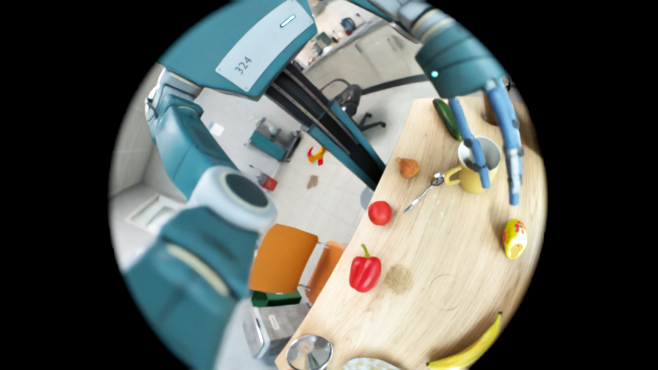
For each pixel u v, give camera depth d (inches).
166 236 2.22
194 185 5.54
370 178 30.53
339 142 22.41
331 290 14.74
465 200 9.28
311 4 37.49
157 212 115.58
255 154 116.50
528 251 4.19
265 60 7.82
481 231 7.66
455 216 9.52
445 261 8.87
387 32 34.78
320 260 32.32
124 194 38.64
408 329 8.32
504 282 4.98
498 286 5.23
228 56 6.20
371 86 70.90
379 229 13.96
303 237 29.04
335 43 57.28
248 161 114.57
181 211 2.90
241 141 106.19
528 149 5.30
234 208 4.39
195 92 8.08
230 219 4.37
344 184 62.10
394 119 55.84
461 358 3.87
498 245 6.35
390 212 12.71
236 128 100.52
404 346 7.73
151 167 65.66
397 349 7.91
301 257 29.79
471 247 7.85
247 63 7.27
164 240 2.06
